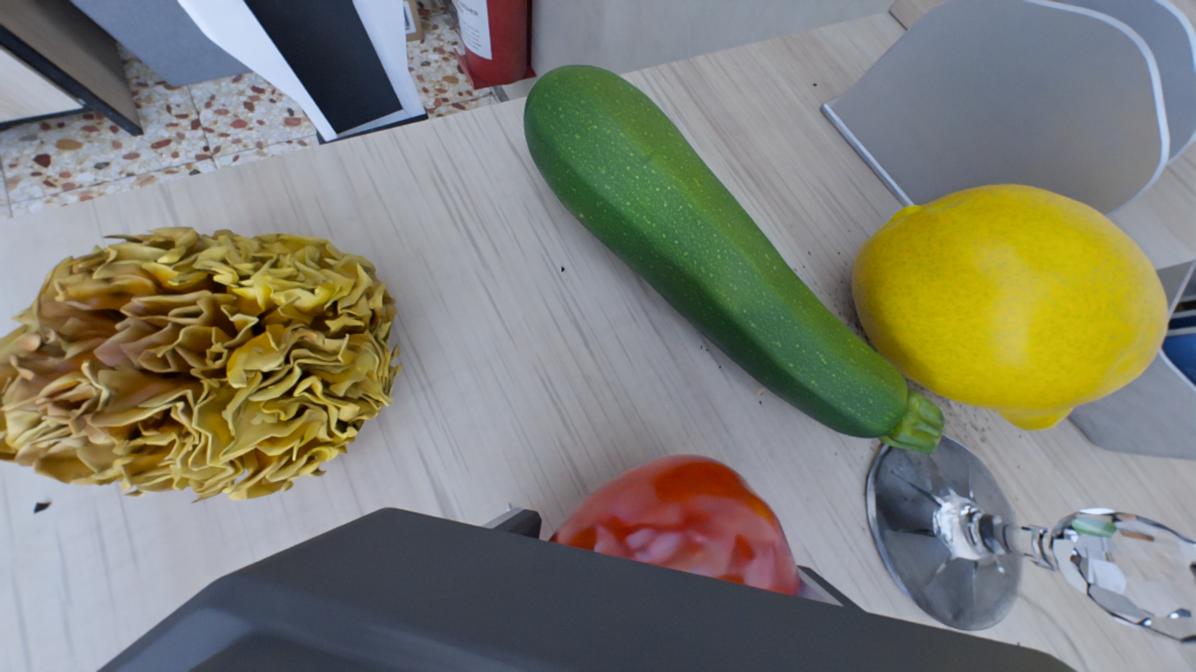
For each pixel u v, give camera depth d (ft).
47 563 0.307
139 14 3.026
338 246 0.440
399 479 0.375
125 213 0.406
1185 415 0.466
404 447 0.385
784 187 0.620
